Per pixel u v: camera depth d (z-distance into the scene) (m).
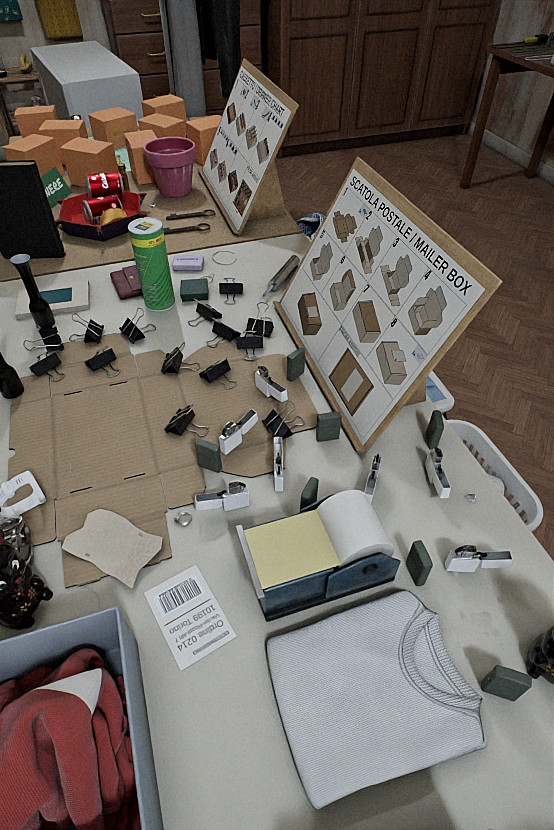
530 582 0.685
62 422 0.883
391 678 0.590
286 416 0.843
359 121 3.618
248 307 1.118
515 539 0.729
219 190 1.475
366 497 0.681
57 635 0.557
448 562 0.685
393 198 0.848
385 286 0.838
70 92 2.279
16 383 0.910
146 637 0.638
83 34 3.318
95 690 0.505
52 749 0.483
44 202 1.167
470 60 3.567
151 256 1.016
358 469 0.815
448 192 3.257
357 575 0.638
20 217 1.186
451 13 3.322
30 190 1.144
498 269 2.629
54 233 1.220
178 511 0.763
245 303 1.129
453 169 3.507
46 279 1.198
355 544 0.617
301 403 0.912
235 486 0.743
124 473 0.808
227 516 0.757
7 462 0.827
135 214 1.323
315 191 3.275
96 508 0.764
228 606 0.664
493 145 3.752
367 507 0.658
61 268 1.231
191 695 0.593
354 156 3.672
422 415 0.895
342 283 0.935
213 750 0.556
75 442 0.852
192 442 0.851
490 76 2.853
